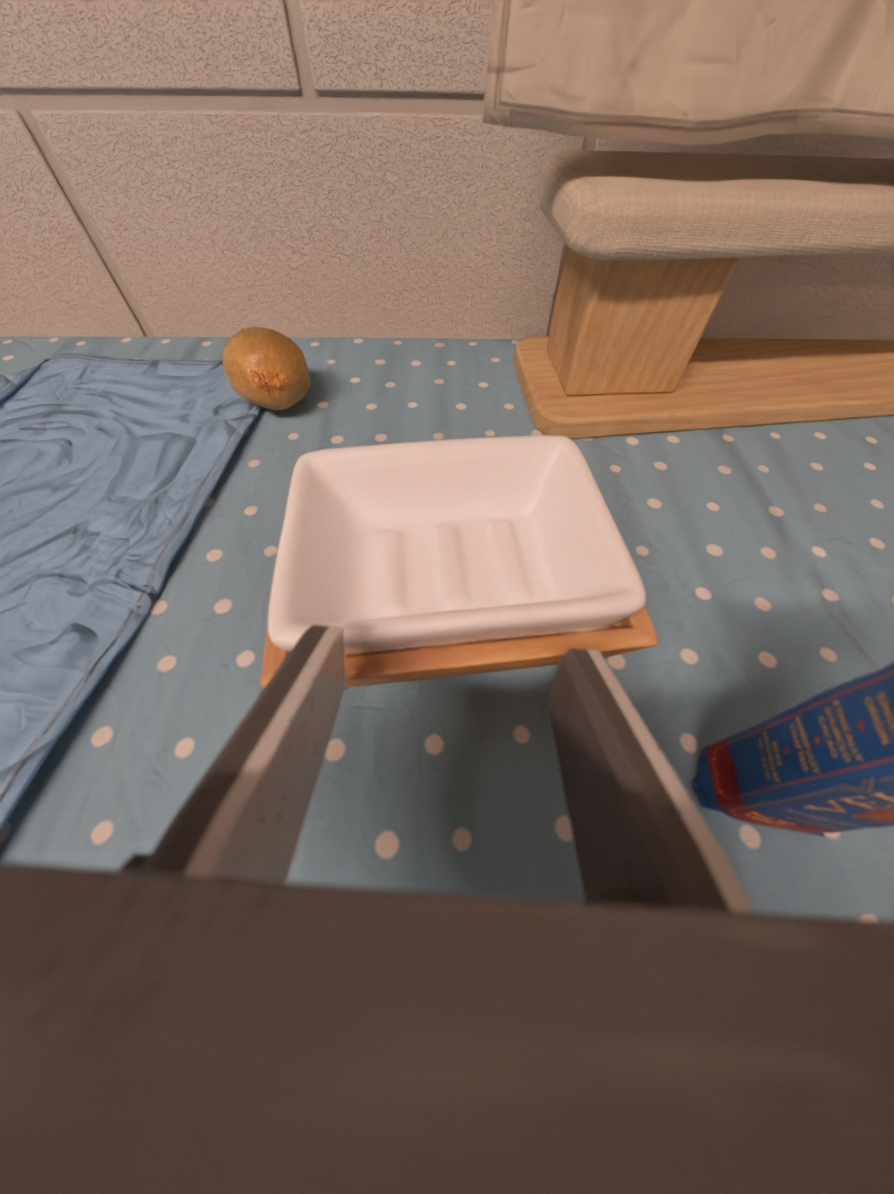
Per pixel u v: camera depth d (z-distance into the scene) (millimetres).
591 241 169
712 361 271
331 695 91
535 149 294
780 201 164
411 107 279
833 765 86
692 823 55
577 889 118
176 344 303
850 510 211
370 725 145
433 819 128
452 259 348
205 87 268
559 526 155
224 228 329
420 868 121
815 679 157
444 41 254
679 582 183
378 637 112
